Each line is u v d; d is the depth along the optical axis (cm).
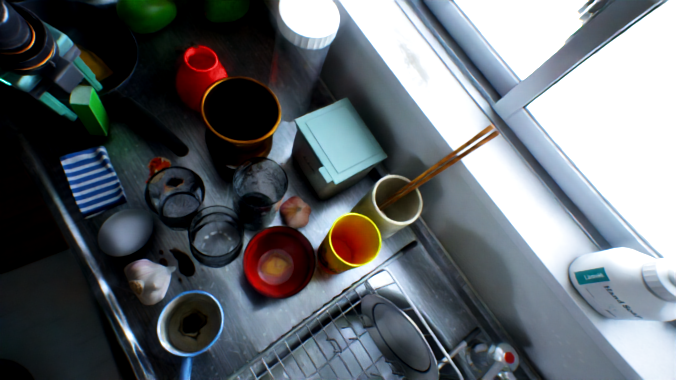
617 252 49.2
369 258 59.8
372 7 63.8
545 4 51.4
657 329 53.8
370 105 69.5
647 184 49.2
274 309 64.0
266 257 65.2
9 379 64.6
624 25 43.2
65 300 73.2
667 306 46.4
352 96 72.8
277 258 65.6
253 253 63.7
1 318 70.7
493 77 61.3
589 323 52.5
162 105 72.6
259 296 64.2
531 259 55.0
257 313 63.2
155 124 62.7
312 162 67.0
